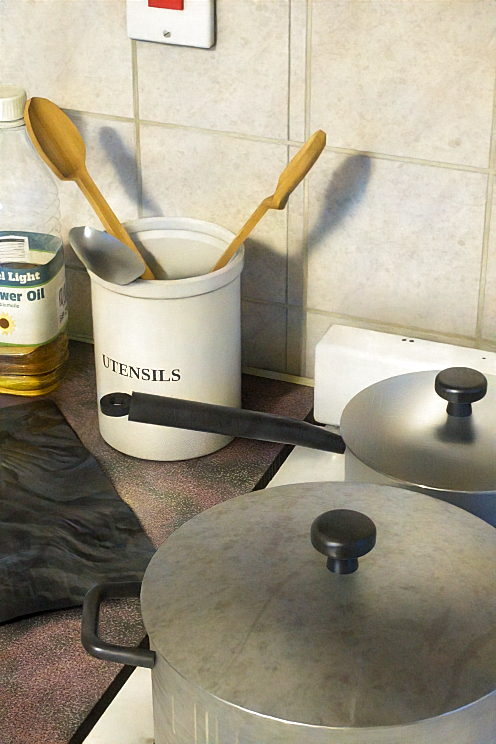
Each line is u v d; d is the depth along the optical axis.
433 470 1.042
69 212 1.395
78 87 1.334
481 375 1.083
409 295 1.304
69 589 1.103
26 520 1.160
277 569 0.871
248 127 1.290
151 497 1.220
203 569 0.879
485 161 1.225
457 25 1.184
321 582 0.859
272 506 0.934
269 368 1.389
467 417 1.087
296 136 1.277
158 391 1.232
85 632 0.867
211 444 1.269
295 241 1.321
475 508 1.040
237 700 0.800
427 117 1.227
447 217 1.259
